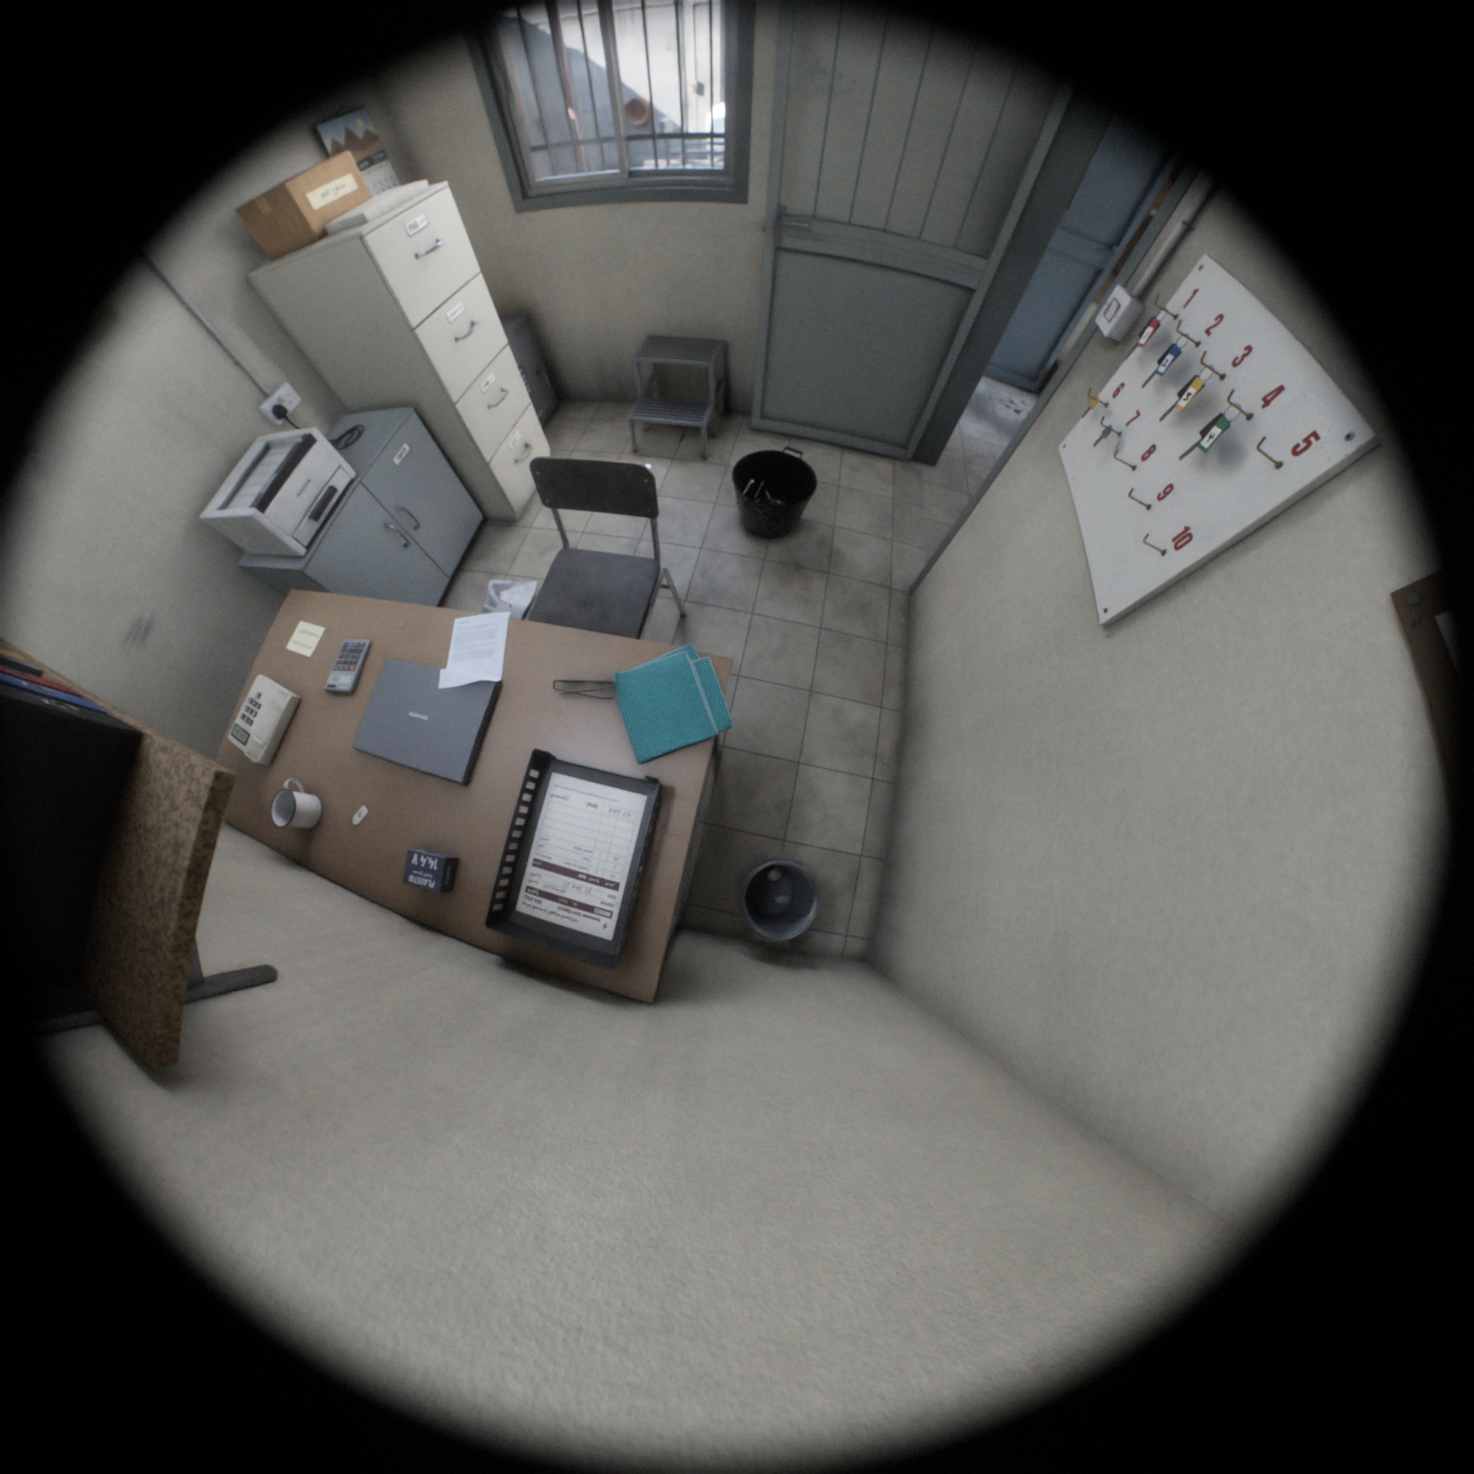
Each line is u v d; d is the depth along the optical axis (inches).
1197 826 14.89
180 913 7.51
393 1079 11.69
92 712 7.96
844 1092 18.97
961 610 48.25
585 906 28.42
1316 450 8.61
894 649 66.11
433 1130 10.12
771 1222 9.67
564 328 67.60
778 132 29.93
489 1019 18.76
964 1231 9.11
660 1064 19.18
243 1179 5.32
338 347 37.85
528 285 58.53
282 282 27.79
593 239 50.05
